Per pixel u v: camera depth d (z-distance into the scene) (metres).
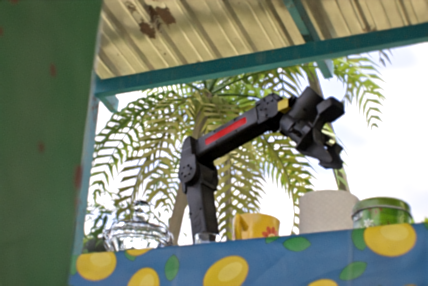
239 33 4.573
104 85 4.727
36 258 0.131
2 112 0.128
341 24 4.437
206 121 18.965
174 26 4.579
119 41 4.725
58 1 0.145
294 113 2.092
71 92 0.145
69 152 0.142
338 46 4.260
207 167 2.307
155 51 4.763
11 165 0.129
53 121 0.139
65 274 0.137
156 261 1.561
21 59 0.134
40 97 0.137
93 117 4.697
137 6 4.485
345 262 1.425
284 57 4.355
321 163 2.042
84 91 0.149
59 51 0.143
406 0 4.291
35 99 0.136
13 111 0.131
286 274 1.452
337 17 4.398
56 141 0.140
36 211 0.133
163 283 1.534
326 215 1.887
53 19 0.143
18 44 0.134
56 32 0.143
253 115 2.178
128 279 1.565
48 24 0.142
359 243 1.431
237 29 4.548
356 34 4.248
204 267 1.522
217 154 2.251
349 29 4.463
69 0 0.148
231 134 2.201
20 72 0.133
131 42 4.742
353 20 4.404
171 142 17.774
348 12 4.360
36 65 0.137
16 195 0.129
